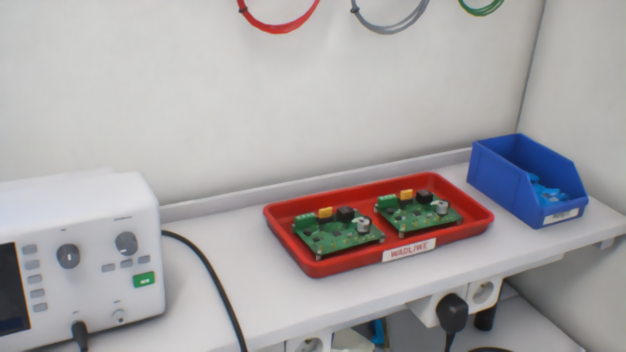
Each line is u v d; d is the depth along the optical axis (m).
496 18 1.037
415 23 0.962
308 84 0.919
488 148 1.034
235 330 0.686
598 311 1.075
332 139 0.984
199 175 0.898
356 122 0.992
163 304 0.687
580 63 1.025
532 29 1.087
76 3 0.721
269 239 0.856
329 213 0.871
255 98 0.887
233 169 0.921
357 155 1.023
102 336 0.671
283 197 0.953
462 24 1.008
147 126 0.828
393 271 0.810
